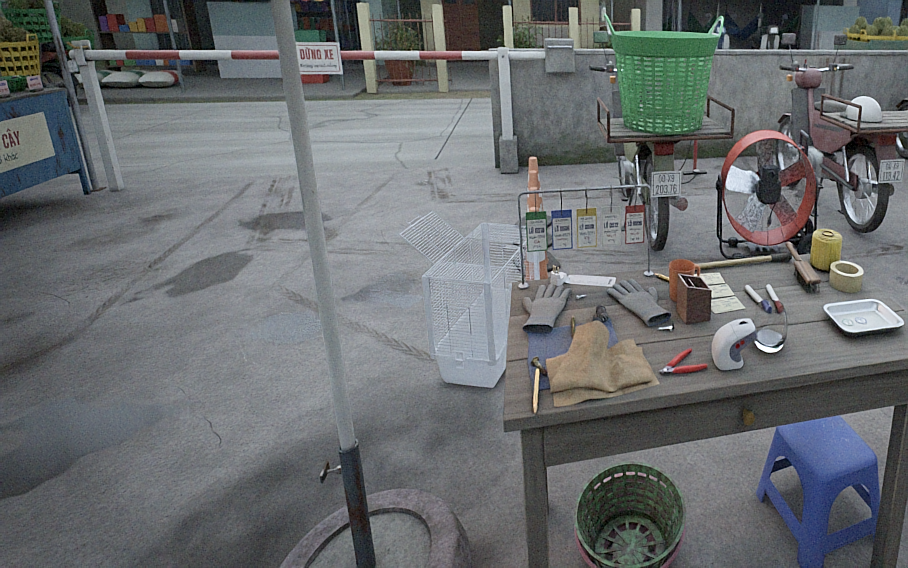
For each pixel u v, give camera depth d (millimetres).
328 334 1281
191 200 4542
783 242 4022
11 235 3818
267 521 1796
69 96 4500
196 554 1685
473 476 1985
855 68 6351
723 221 4385
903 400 1441
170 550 1695
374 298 3135
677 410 1270
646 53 2993
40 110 4200
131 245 3714
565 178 5350
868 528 1738
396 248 3769
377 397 2364
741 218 3775
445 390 2416
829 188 5252
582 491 1709
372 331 2829
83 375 2453
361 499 1410
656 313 1487
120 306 2995
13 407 2255
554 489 1940
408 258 3629
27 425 2165
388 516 1630
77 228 3956
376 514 1636
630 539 1714
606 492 1781
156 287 3196
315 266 1236
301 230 4018
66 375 2450
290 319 2915
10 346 2638
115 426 2171
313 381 2452
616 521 1773
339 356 1309
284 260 3559
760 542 1767
